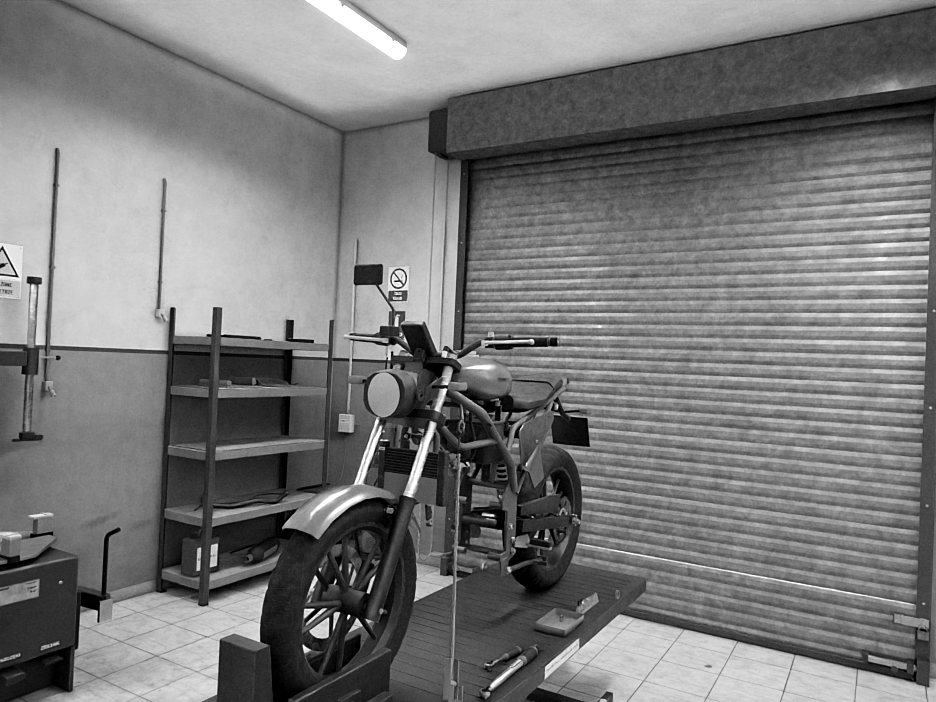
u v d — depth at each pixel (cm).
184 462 455.9
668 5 355.7
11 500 365.5
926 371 357.8
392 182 551.0
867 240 379.3
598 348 454.1
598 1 354.7
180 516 430.2
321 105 518.2
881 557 367.2
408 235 541.2
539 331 475.5
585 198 465.0
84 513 399.4
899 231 372.0
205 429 469.3
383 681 195.8
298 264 538.9
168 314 442.4
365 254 562.5
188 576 428.2
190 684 318.6
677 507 421.6
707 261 421.4
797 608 385.7
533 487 271.6
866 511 372.3
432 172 531.7
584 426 324.6
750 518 400.5
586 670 351.7
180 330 450.3
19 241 365.0
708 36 386.5
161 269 435.1
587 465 453.0
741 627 400.5
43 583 295.5
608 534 443.1
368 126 560.4
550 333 471.6
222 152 474.3
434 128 498.7
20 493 369.3
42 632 295.7
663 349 432.6
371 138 563.4
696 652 380.4
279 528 527.6
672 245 433.2
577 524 325.2
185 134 449.0
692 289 425.6
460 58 428.0
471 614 270.5
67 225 386.1
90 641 360.5
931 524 354.5
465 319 506.0
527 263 483.0
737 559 403.9
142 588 432.1
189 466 459.4
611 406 447.4
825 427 384.1
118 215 411.5
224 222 477.5
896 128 375.0
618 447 442.6
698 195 426.1
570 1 355.9
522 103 459.7
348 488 191.0
